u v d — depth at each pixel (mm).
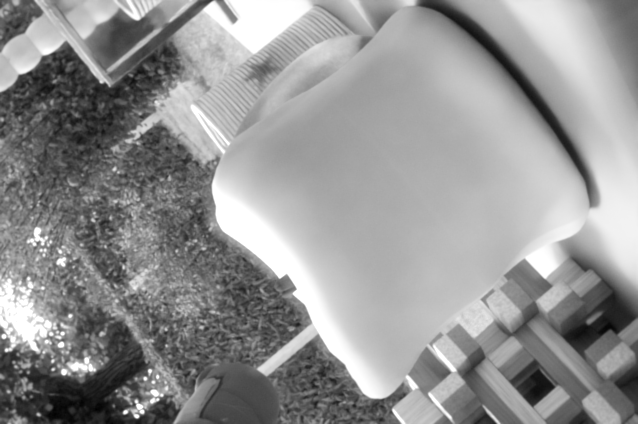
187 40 9170
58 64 9953
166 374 18493
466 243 360
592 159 355
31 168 9668
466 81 353
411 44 363
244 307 18699
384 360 362
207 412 300
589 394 416
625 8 303
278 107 388
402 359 367
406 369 371
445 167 354
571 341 443
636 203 350
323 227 351
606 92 319
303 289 355
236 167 365
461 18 365
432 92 356
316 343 17665
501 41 349
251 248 410
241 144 375
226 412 300
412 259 355
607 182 358
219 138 541
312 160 357
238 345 18241
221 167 371
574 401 426
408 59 362
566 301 427
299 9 548
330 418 16865
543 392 470
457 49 354
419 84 358
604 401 414
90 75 9890
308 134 363
